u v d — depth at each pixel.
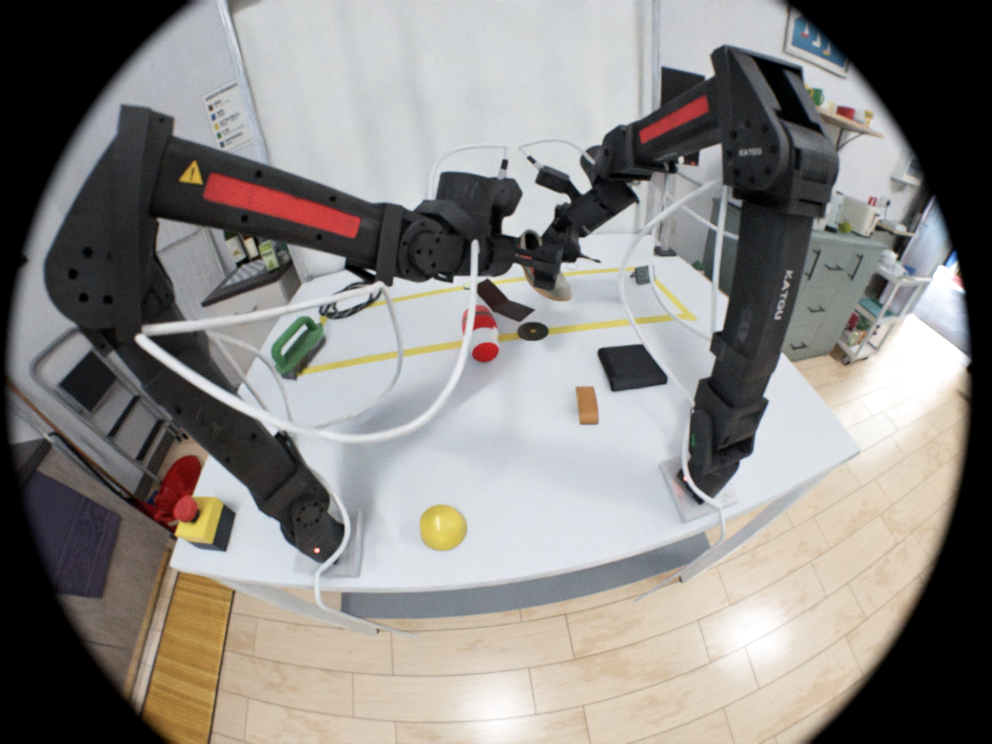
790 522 0.973
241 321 0.169
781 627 0.701
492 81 0.665
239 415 0.206
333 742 0.615
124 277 0.100
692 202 1.348
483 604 0.812
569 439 0.459
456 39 0.572
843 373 1.492
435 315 0.720
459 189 0.302
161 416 1.491
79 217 0.074
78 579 0.547
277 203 0.173
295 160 0.733
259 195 0.160
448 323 0.692
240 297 1.051
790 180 0.139
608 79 0.665
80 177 0.733
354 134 0.729
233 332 1.147
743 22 0.686
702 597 0.877
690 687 0.660
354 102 0.663
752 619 0.760
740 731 0.506
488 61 0.622
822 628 0.637
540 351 0.599
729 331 0.255
